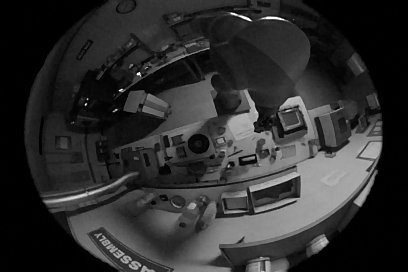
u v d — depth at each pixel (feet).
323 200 0.566
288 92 0.445
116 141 9.162
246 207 1.309
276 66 0.276
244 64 0.334
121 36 2.360
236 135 3.100
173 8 1.654
